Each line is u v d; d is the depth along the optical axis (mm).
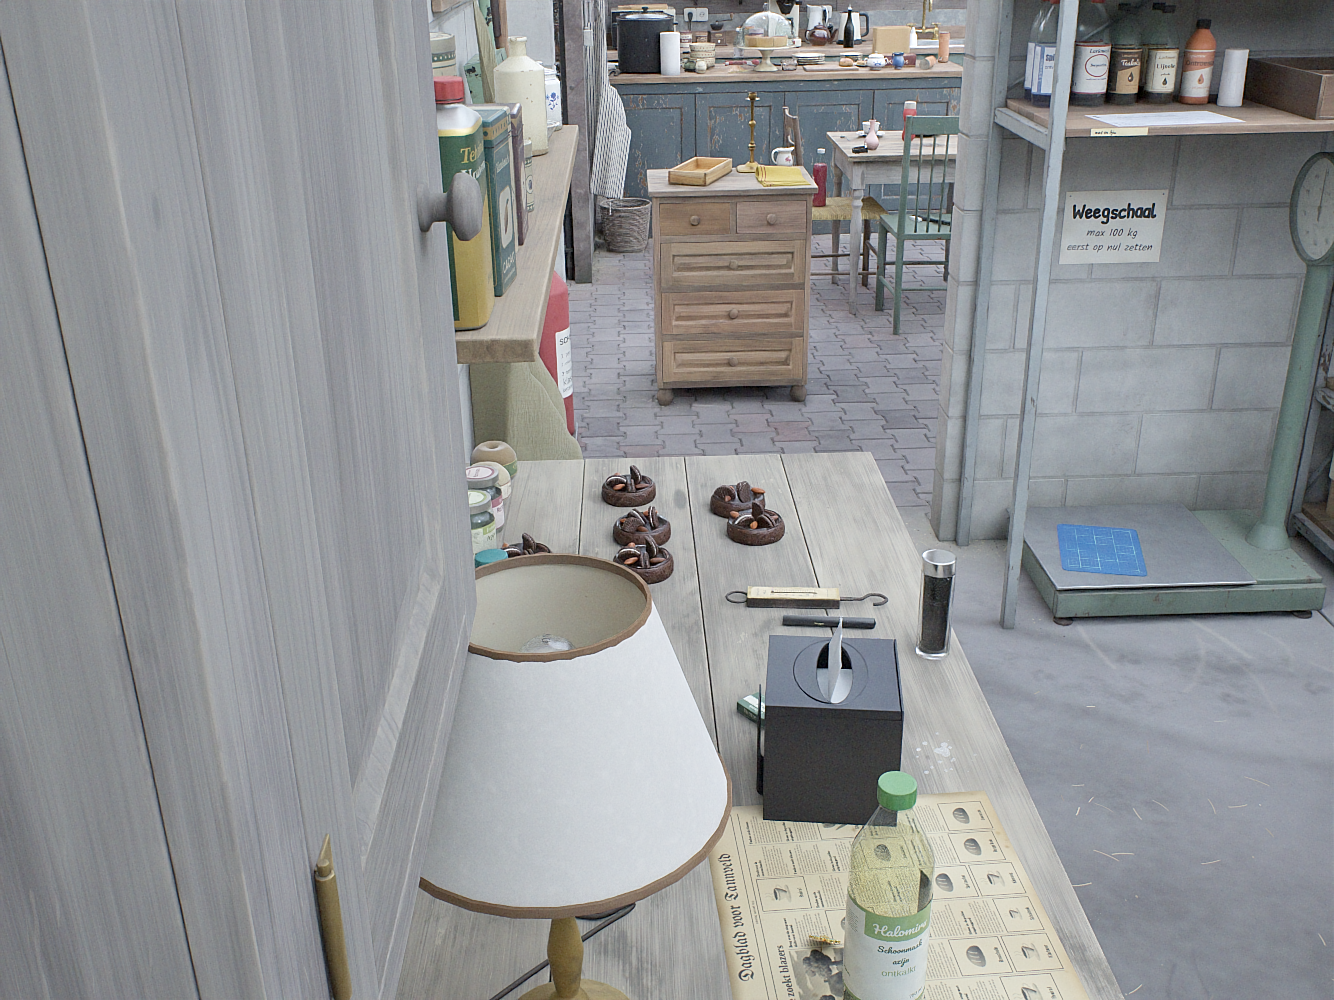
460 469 863
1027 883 1342
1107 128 3020
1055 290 3731
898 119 7635
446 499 796
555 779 926
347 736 538
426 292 741
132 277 307
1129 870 2649
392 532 625
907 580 1952
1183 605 3528
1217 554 3649
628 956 1258
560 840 930
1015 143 3563
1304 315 3456
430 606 733
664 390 5174
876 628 1823
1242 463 3964
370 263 589
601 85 6877
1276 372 3849
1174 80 3318
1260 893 2581
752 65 7866
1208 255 3704
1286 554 3664
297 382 475
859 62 7767
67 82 290
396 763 613
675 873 964
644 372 5579
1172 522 3842
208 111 363
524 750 924
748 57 9028
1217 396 3874
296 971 429
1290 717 3136
